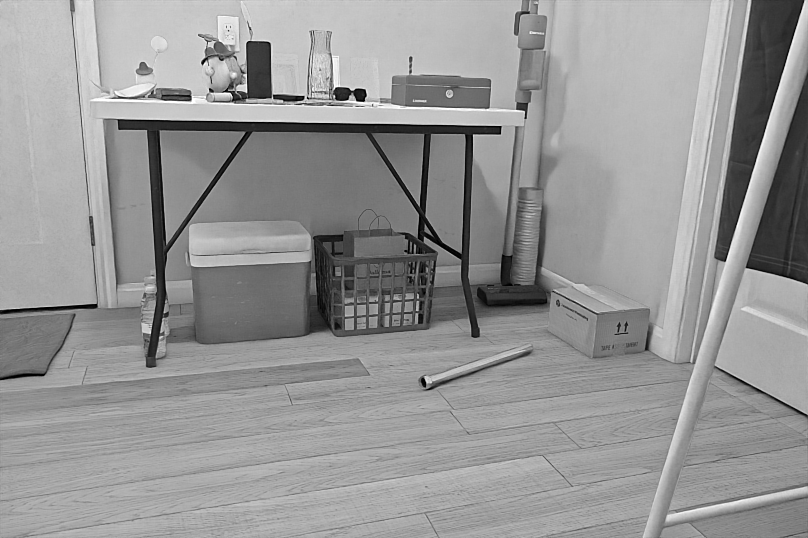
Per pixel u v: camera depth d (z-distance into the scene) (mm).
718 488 1416
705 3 1883
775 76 802
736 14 1804
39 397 1702
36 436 1520
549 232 2740
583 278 2525
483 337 2225
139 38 2191
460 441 1565
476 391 1827
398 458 1484
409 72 2289
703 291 2011
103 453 1461
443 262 2759
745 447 1586
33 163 2190
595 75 2389
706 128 1892
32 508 1268
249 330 2109
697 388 866
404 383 1859
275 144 2418
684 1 1959
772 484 1438
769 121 738
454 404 1747
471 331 2224
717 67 1844
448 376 1866
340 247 2600
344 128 1907
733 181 865
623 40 2232
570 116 2552
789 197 801
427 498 1345
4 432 1532
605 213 2374
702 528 1282
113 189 2285
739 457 1541
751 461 1526
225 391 1773
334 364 1968
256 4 2276
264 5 2285
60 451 1463
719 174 1927
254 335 2119
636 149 2197
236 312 2079
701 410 1764
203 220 2408
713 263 1993
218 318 2066
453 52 2540
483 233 2783
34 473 1379
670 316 2063
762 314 1861
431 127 1990
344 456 1484
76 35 2132
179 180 2346
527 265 2713
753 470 1489
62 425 1571
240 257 2033
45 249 2268
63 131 2193
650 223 2150
